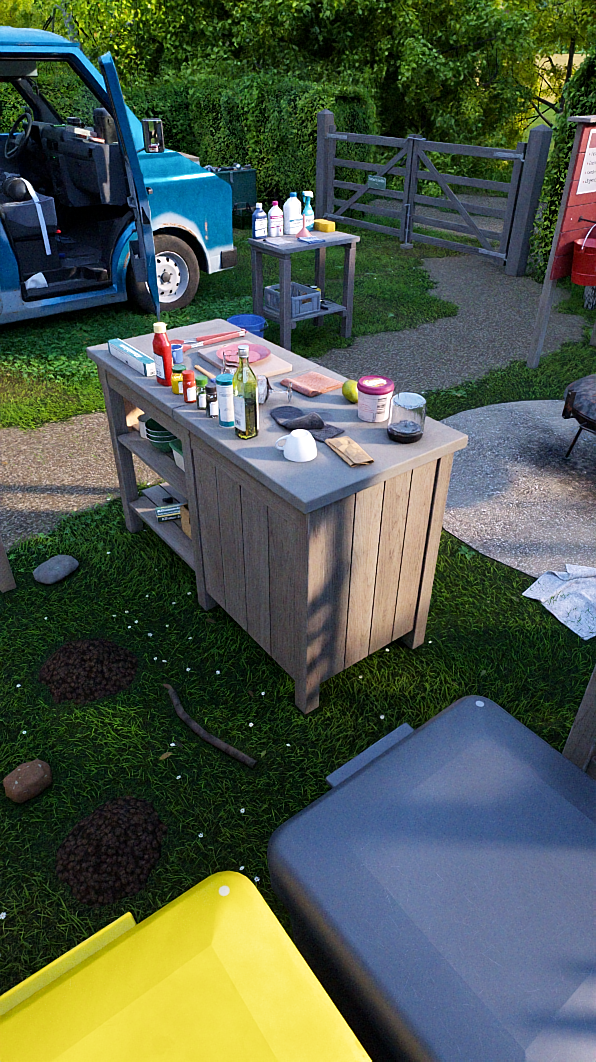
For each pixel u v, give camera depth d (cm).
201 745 210.2
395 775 100.8
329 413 210.5
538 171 624.6
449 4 1098.0
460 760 102.3
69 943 162.8
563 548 295.8
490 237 689.9
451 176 702.0
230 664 238.7
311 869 89.4
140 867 176.4
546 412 411.9
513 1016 74.8
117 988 77.3
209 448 209.4
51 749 208.9
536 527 309.2
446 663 239.3
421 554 218.7
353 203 828.2
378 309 586.4
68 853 180.3
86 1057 71.6
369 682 231.8
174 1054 71.8
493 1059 72.0
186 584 274.3
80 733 213.9
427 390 440.4
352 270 497.2
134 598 268.1
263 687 227.5
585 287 607.8
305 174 891.2
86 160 497.2
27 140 554.5
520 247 661.8
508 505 324.6
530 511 320.3
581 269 420.6
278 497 184.9
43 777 195.1
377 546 201.2
